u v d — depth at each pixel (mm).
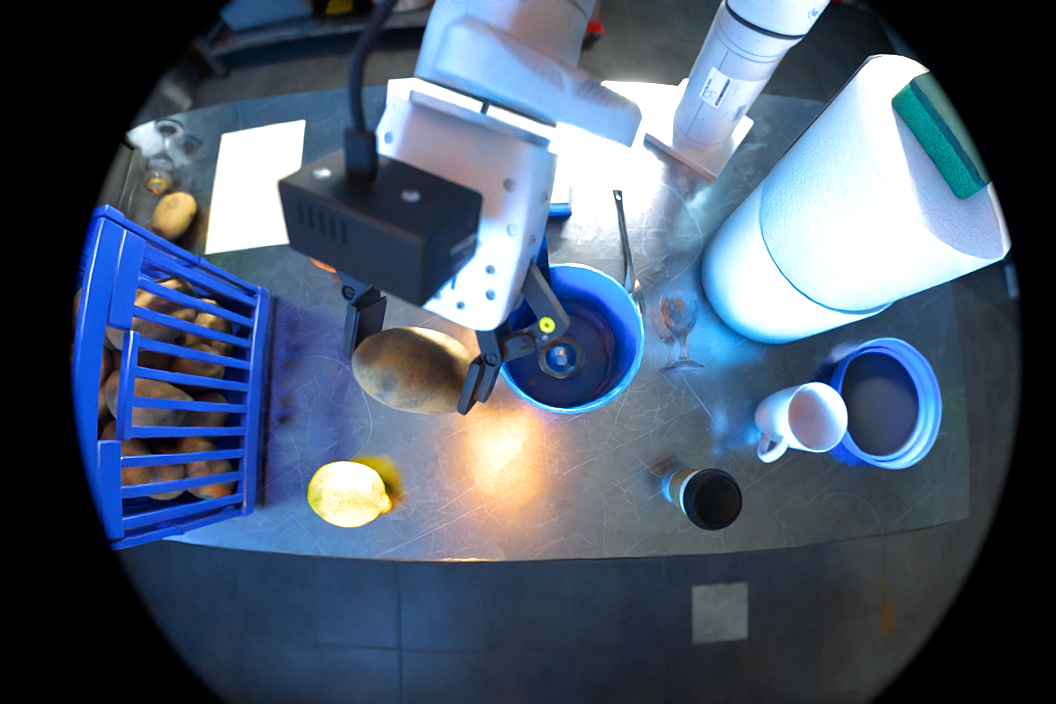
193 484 398
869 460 507
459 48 125
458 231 159
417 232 139
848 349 564
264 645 1279
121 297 309
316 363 542
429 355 255
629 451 535
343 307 554
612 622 1330
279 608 1303
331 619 1304
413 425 533
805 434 502
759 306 472
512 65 132
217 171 583
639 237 580
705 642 1324
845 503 530
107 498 280
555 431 536
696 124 543
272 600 1306
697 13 1725
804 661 1315
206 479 418
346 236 147
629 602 1341
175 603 1283
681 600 1345
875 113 266
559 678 1296
